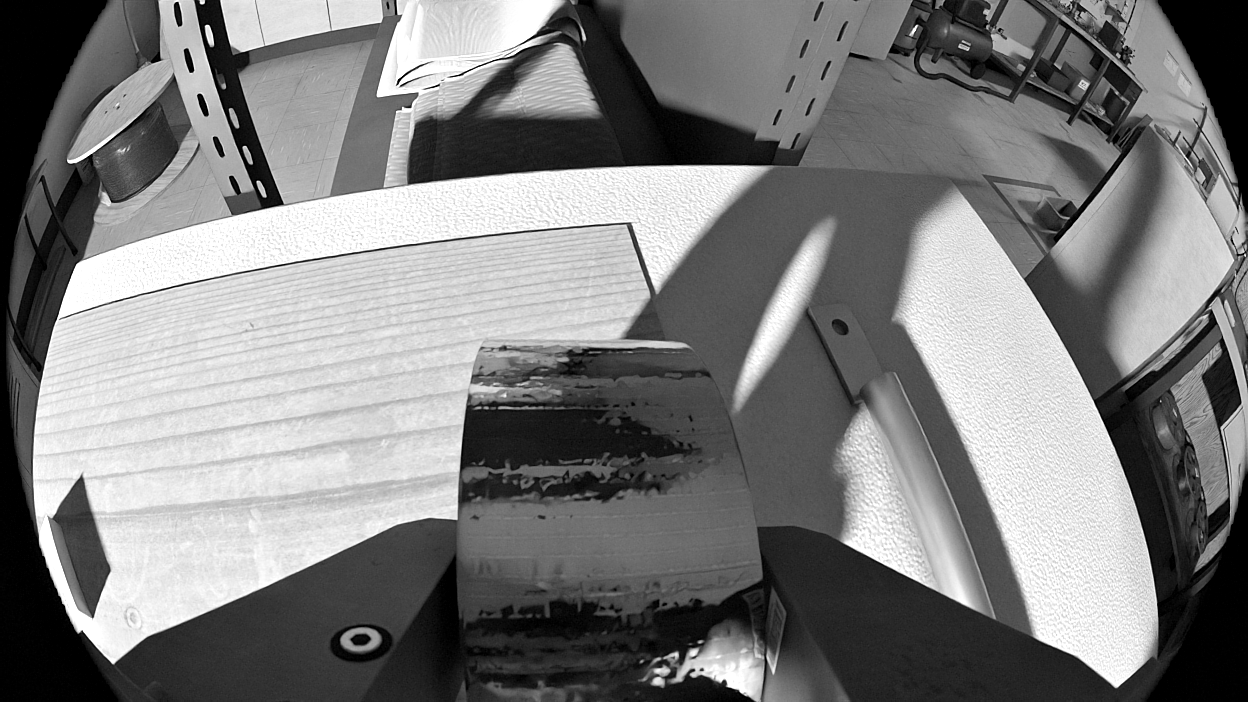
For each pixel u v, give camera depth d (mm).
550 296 254
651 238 290
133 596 129
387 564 72
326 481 185
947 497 203
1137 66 2942
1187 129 2495
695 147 654
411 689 53
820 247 311
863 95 2141
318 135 1403
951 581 186
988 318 308
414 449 201
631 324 253
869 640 55
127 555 138
